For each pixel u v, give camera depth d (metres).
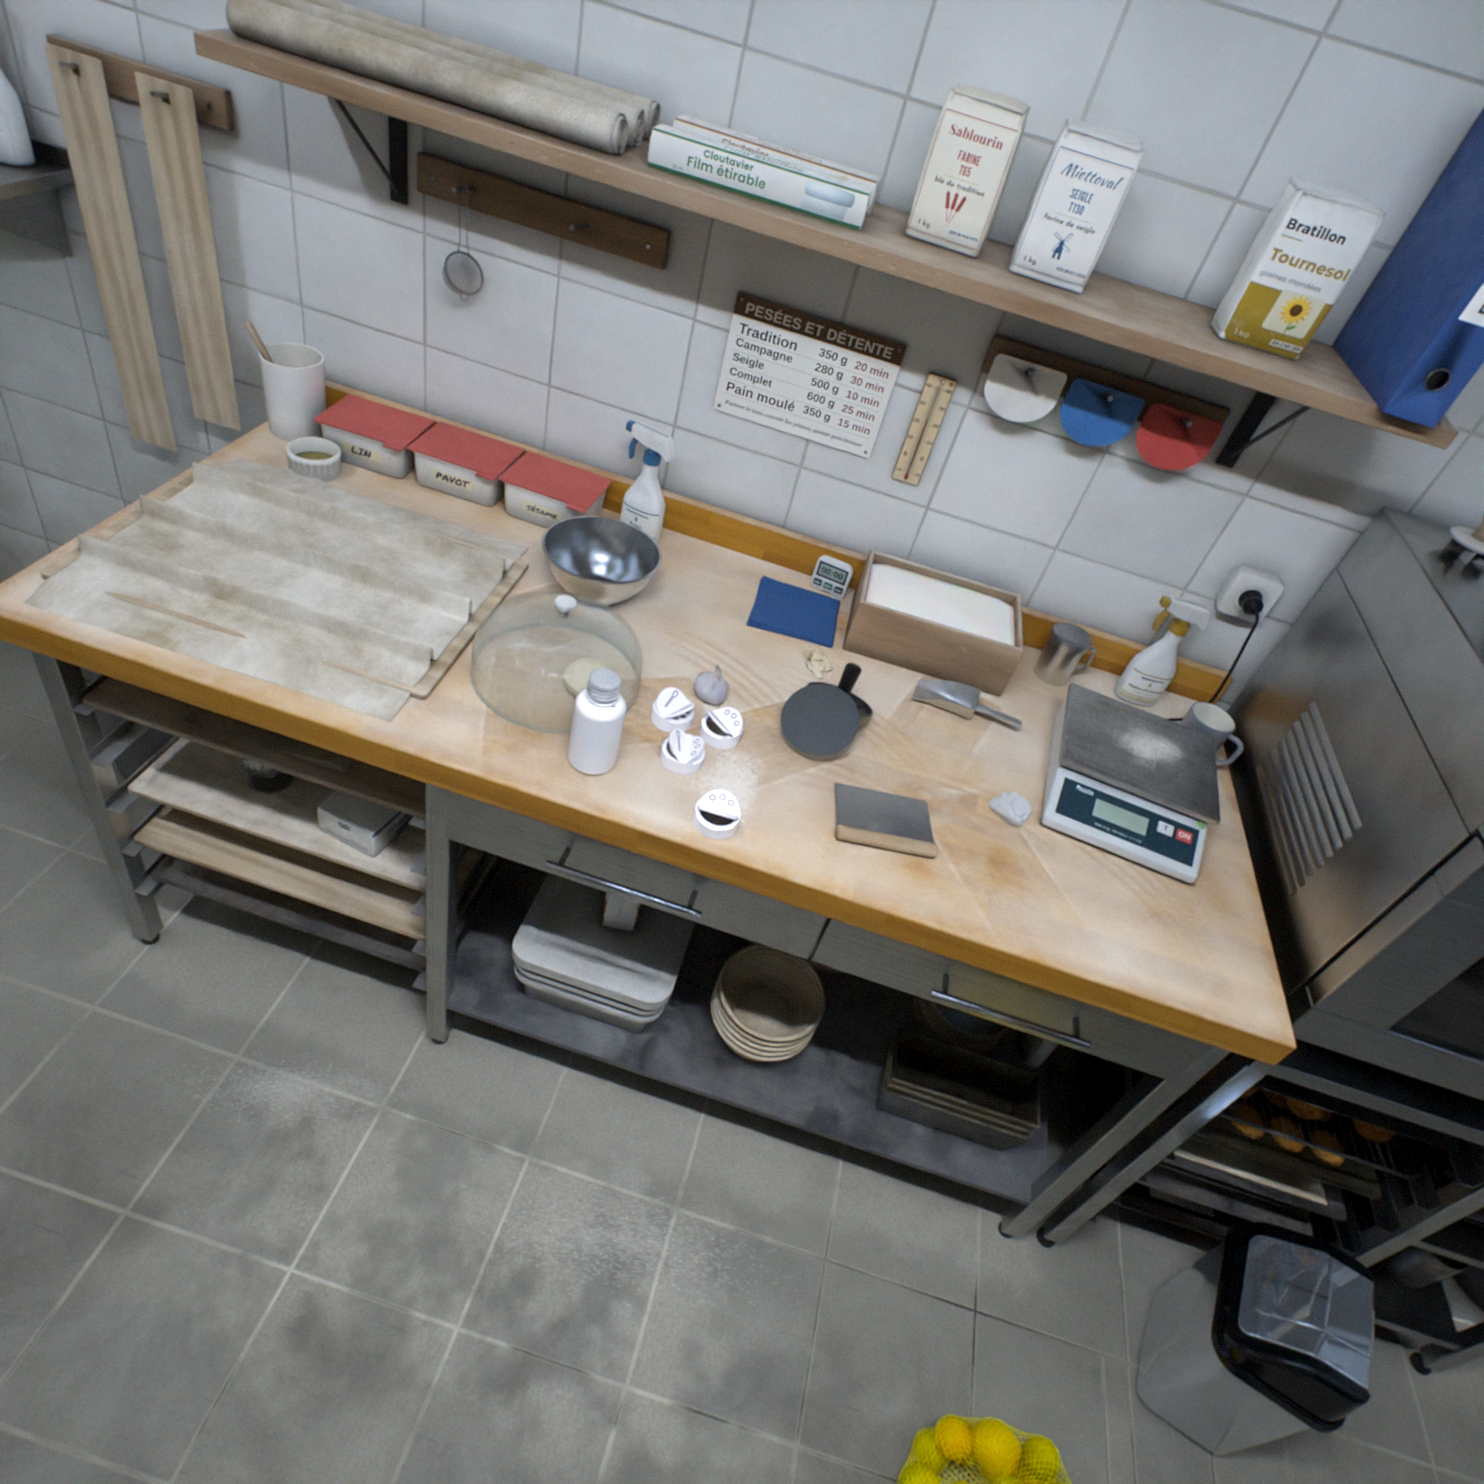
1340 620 1.583
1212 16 1.253
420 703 1.382
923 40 1.337
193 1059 1.808
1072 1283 1.874
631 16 1.395
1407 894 1.228
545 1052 1.978
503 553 1.688
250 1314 1.538
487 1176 1.775
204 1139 1.712
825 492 1.795
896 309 1.565
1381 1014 1.311
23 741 2.250
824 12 1.342
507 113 1.301
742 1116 1.973
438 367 1.813
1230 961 1.369
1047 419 1.621
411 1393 1.511
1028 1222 1.842
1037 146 1.384
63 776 2.203
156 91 1.537
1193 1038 1.316
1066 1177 1.709
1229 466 1.594
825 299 1.580
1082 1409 1.713
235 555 1.510
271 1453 1.420
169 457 2.093
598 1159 1.843
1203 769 1.546
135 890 1.820
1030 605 1.847
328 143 1.603
